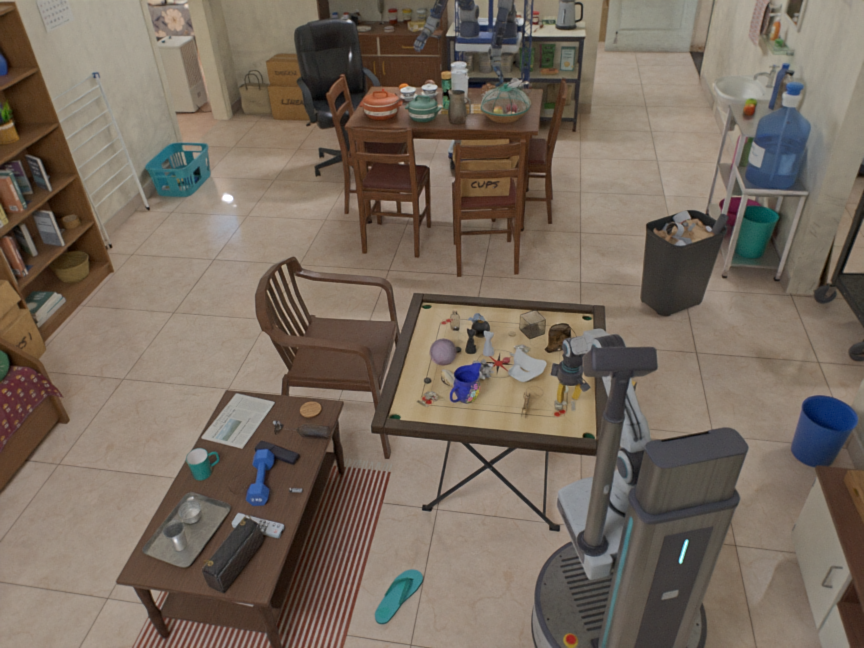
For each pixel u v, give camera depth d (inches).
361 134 164.94
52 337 163.78
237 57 268.46
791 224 163.79
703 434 68.39
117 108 200.73
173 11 332.65
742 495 118.95
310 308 167.99
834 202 148.93
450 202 207.29
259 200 214.18
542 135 243.24
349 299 170.19
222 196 217.53
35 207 155.34
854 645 86.60
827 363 144.07
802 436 121.30
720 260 176.10
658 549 71.76
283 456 107.48
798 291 163.18
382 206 207.31
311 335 132.15
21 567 114.53
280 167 232.46
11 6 144.34
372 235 194.09
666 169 217.92
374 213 188.74
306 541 115.57
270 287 123.02
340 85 193.35
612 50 312.79
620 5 301.46
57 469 131.06
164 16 334.59
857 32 135.00
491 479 124.21
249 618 99.46
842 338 150.10
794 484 120.26
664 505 68.30
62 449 135.07
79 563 114.59
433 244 188.74
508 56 237.07
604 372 63.62
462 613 104.46
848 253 153.07
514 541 113.89
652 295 158.71
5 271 148.82
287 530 97.83
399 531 116.48
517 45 196.15
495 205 167.01
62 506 124.08
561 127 248.05
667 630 82.61
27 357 130.56
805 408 123.46
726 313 158.84
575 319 116.99
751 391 138.63
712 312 159.37
